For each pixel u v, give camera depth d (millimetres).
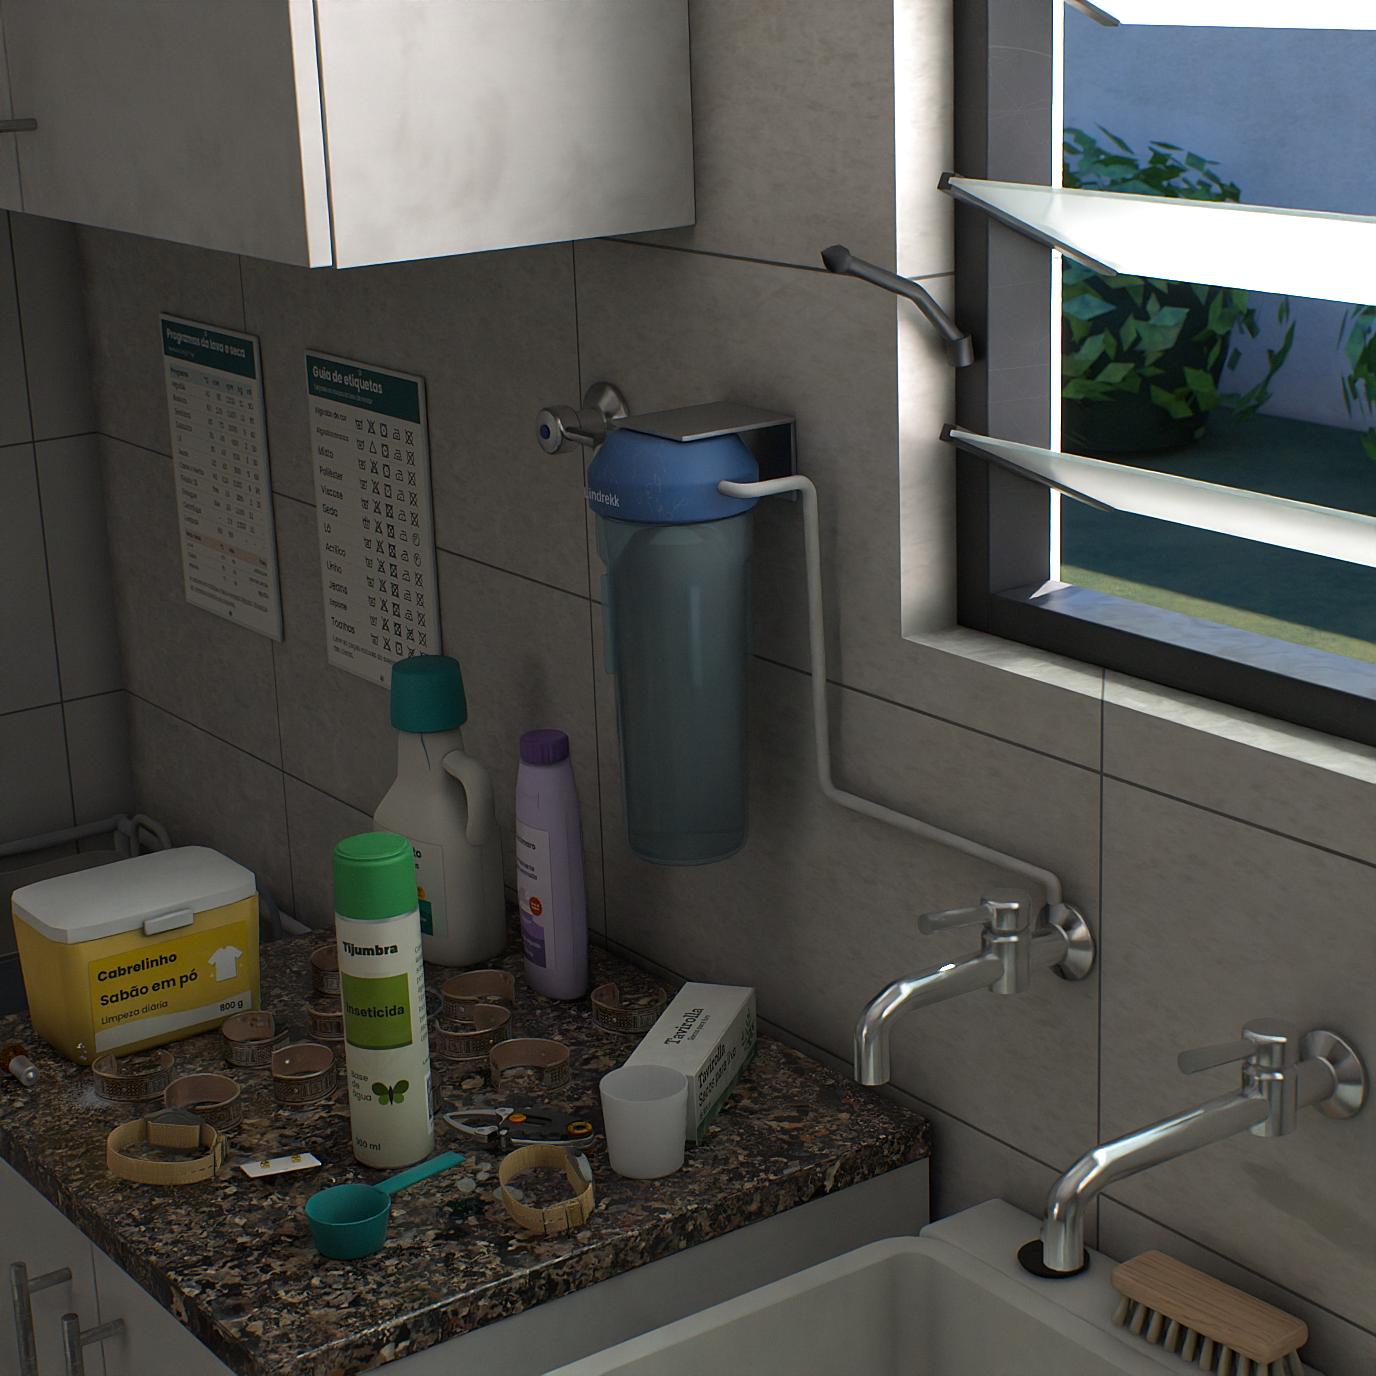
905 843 1917
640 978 2200
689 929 2177
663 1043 1942
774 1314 1772
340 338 2470
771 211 1900
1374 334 7855
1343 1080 1594
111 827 3061
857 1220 1916
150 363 2829
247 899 2112
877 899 1958
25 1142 1950
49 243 2905
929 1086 1951
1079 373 8304
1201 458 8493
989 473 1841
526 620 2294
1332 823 1574
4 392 2911
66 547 2992
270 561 2673
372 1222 1756
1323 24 1657
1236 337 9178
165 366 2787
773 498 1965
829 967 2025
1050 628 1819
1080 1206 1489
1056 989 1811
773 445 1944
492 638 2348
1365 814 1552
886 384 1832
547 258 2153
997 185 1706
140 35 1944
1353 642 6430
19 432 2931
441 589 2406
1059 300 1892
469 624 2377
